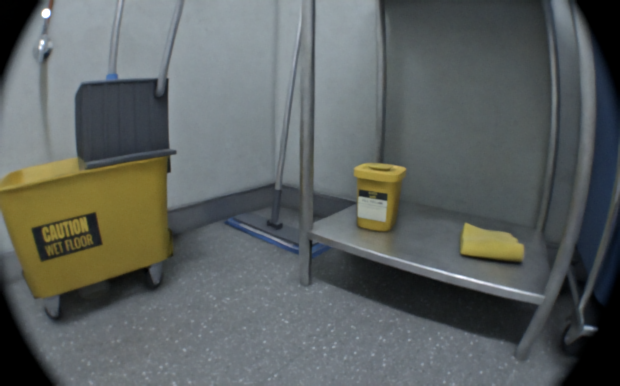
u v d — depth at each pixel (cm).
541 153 62.5
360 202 66.8
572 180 56.3
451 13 71.1
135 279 65.8
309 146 62.5
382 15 80.4
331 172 113.4
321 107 110.9
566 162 57.1
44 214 37.0
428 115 84.7
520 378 31.8
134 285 63.0
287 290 68.0
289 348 48.3
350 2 92.8
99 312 49.3
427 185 89.2
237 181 117.6
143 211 55.7
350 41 96.8
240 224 106.1
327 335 52.1
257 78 116.0
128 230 53.4
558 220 60.7
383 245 59.1
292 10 110.4
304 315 58.6
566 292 51.6
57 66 54.0
